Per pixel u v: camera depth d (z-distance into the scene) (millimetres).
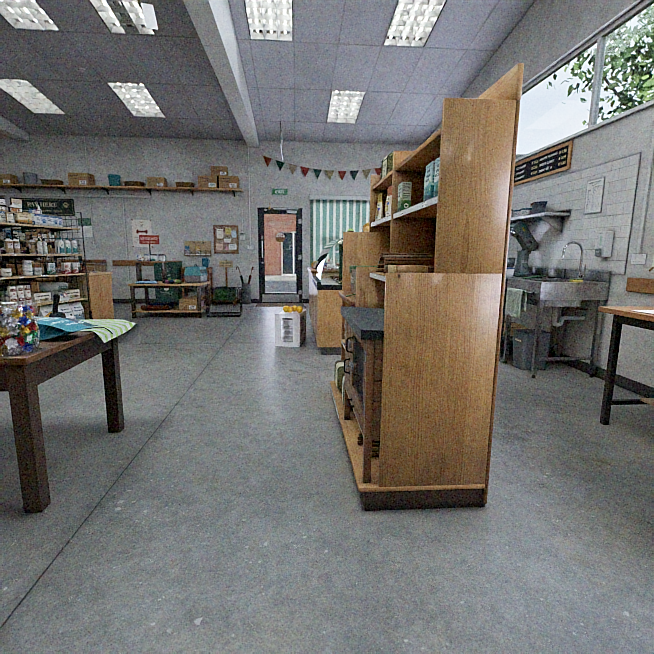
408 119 8038
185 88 6906
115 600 1370
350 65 6258
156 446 2462
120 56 6031
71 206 8961
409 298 1695
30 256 4838
